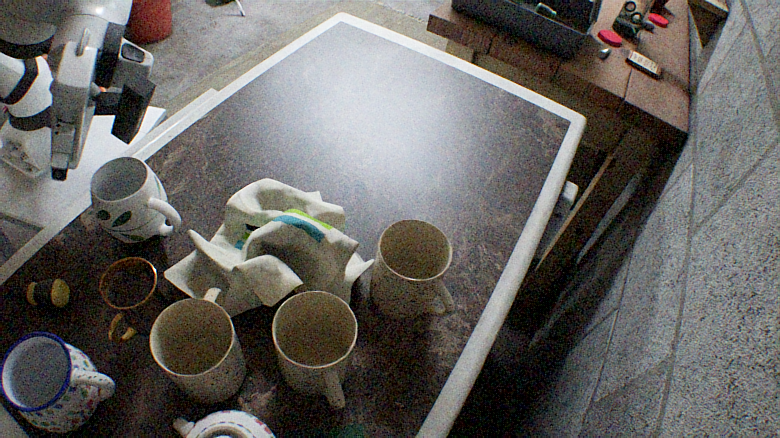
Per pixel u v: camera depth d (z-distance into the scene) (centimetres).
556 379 95.1
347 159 71.7
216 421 37.6
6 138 82.1
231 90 79.2
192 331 47.6
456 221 66.6
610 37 105.4
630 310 74.2
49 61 47.4
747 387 33.3
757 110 56.9
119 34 49.5
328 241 50.9
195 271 54.7
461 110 83.2
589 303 102.5
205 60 223.2
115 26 49.6
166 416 44.3
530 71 97.2
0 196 80.0
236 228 60.6
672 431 41.5
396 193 68.5
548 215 70.4
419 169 72.3
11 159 85.3
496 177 73.4
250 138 72.0
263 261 49.9
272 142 72.0
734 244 48.8
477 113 83.3
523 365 136.3
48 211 79.8
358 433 44.2
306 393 47.2
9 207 78.8
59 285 48.3
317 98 80.2
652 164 106.4
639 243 87.8
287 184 67.0
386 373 51.1
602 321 86.6
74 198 82.7
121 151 92.0
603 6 120.9
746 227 47.5
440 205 68.1
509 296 60.0
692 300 53.2
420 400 49.5
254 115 75.5
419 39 258.0
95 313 50.1
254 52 230.7
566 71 93.0
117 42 49.0
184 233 59.3
